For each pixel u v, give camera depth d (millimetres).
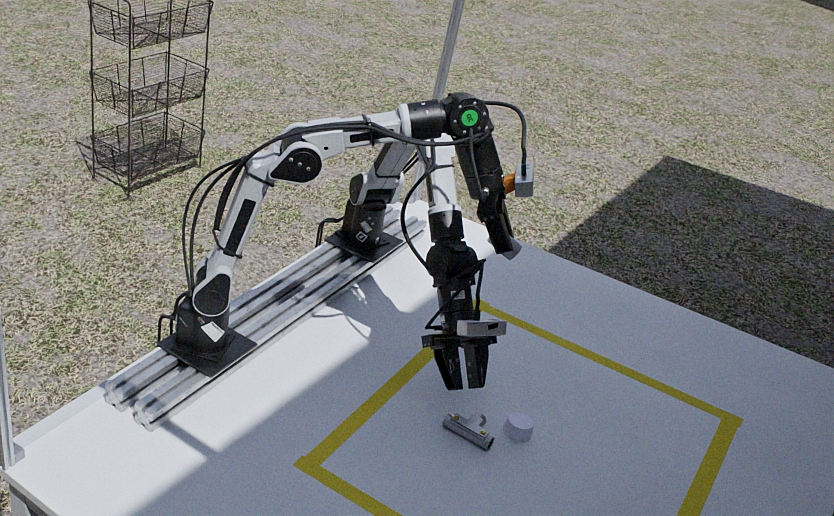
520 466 1359
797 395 1590
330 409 1431
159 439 1333
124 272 3381
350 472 1312
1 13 6051
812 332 3492
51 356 2899
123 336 3031
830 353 3373
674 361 1644
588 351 1645
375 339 1612
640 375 1595
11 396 2713
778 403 1563
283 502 1248
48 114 4625
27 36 5683
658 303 1820
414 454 1359
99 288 3270
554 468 1362
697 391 1571
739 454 1434
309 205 4016
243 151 4460
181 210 3856
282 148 1271
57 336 2995
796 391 1600
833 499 1363
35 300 3164
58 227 3626
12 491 1283
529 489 1318
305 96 5231
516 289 1813
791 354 1704
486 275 1850
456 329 1401
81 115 4656
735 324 3488
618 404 1516
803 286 3811
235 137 4604
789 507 1339
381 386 1495
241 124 4763
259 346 1532
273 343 1565
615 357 1637
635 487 1344
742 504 1334
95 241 3558
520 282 1839
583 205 4301
